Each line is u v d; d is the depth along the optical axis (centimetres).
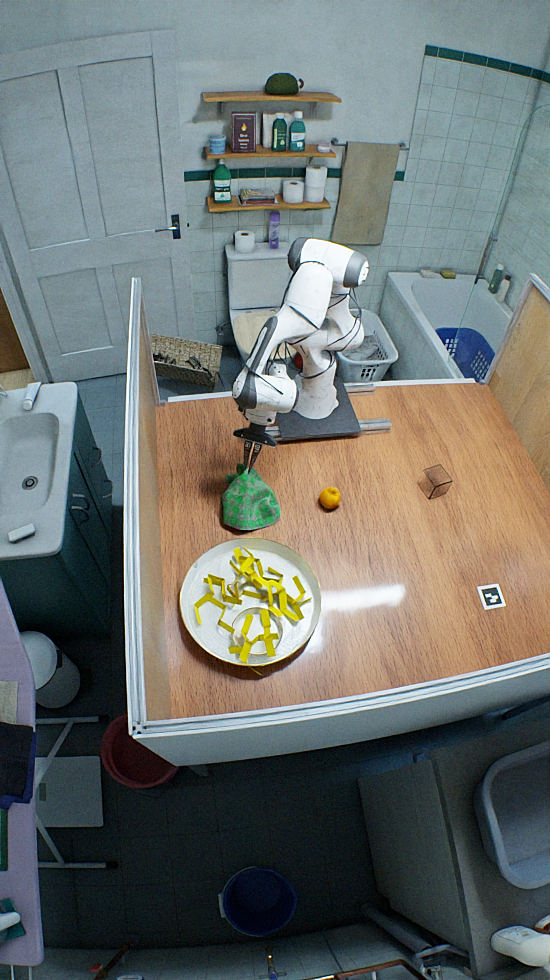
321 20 165.9
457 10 156.7
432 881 106.6
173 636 137.0
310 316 118.1
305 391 170.4
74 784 180.4
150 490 140.5
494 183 241.1
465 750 108.6
